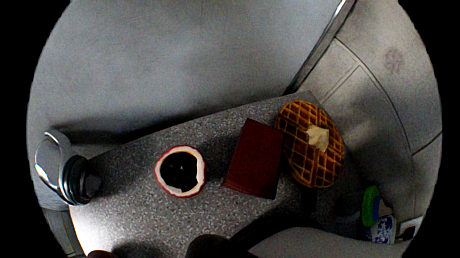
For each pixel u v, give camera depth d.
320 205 0.152
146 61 0.095
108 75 0.077
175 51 0.104
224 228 0.121
